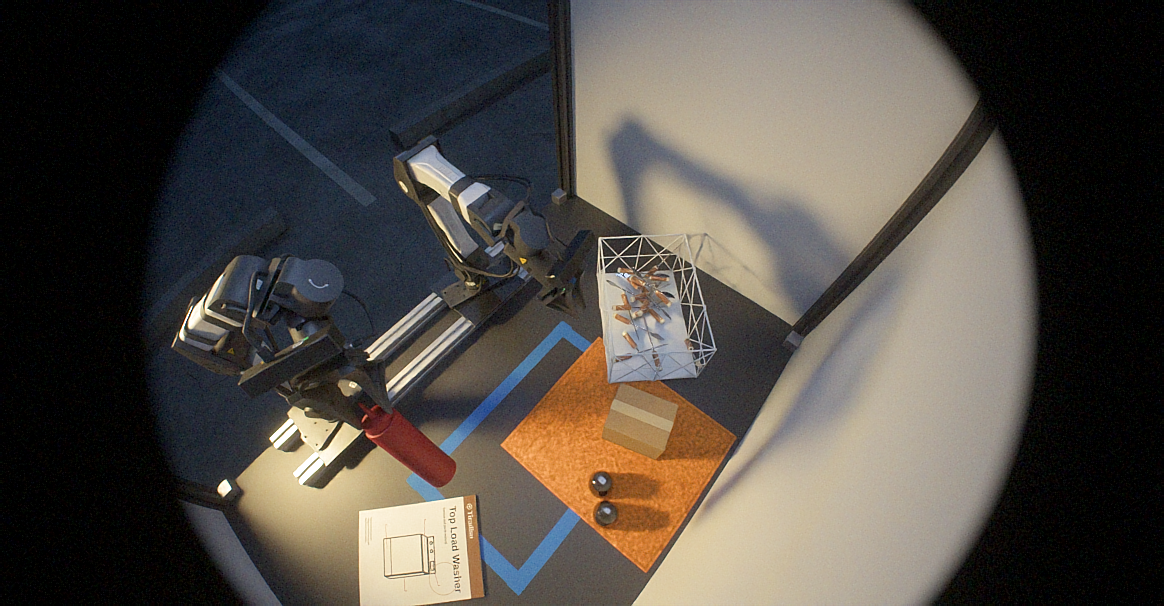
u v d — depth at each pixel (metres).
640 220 1.243
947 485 0.220
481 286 1.075
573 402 0.997
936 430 0.271
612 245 1.261
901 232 0.687
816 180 0.778
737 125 0.811
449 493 0.887
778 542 0.402
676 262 1.229
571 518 0.865
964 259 0.391
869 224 0.761
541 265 0.717
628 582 0.801
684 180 1.015
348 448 0.923
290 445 0.919
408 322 1.074
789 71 0.663
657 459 0.929
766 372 1.047
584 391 1.011
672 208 1.114
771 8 0.605
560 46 0.910
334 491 0.877
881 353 0.479
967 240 0.408
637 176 1.116
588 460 0.926
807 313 1.001
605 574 0.808
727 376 1.040
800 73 0.653
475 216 0.689
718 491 0.816
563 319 1.122
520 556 0.824
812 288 0.978
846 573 0.260
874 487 0.304
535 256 0.712
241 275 0.432
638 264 1.224
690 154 0.945
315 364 0.414
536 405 0.992
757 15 0.628
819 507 0.372
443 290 1.100
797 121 0.720
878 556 0.240
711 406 0.999
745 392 1.018
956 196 0.525
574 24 0.884
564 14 0.862
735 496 0.676
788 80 0.676
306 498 0.865
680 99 0.855
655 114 0.928
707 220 1.059
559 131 1.145
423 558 0.809
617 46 0.857
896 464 0.296
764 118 0.760
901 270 0.601
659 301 1.147
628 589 0.794
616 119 1.018
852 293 0.845
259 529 0.820
